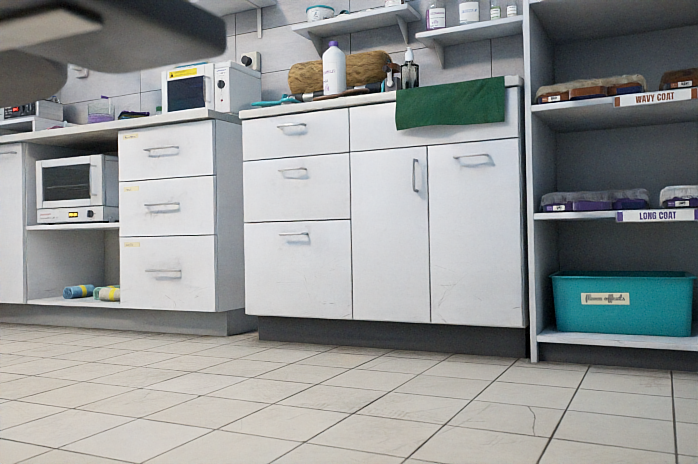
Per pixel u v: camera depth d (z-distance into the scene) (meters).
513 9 2.270
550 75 2.202
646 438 1.159
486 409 1.364
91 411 1.412
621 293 1.829
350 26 2.590
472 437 1.178
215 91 2.585
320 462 1.062
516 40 2.363
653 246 2.142
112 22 0.509
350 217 2.100
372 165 2.063
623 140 2.186
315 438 1.189
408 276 2.005
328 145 2.137
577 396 1.461
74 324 2.832
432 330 2.040
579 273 2.153
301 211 2.183
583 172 2.243
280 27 2.832
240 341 2.326
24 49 0.577
